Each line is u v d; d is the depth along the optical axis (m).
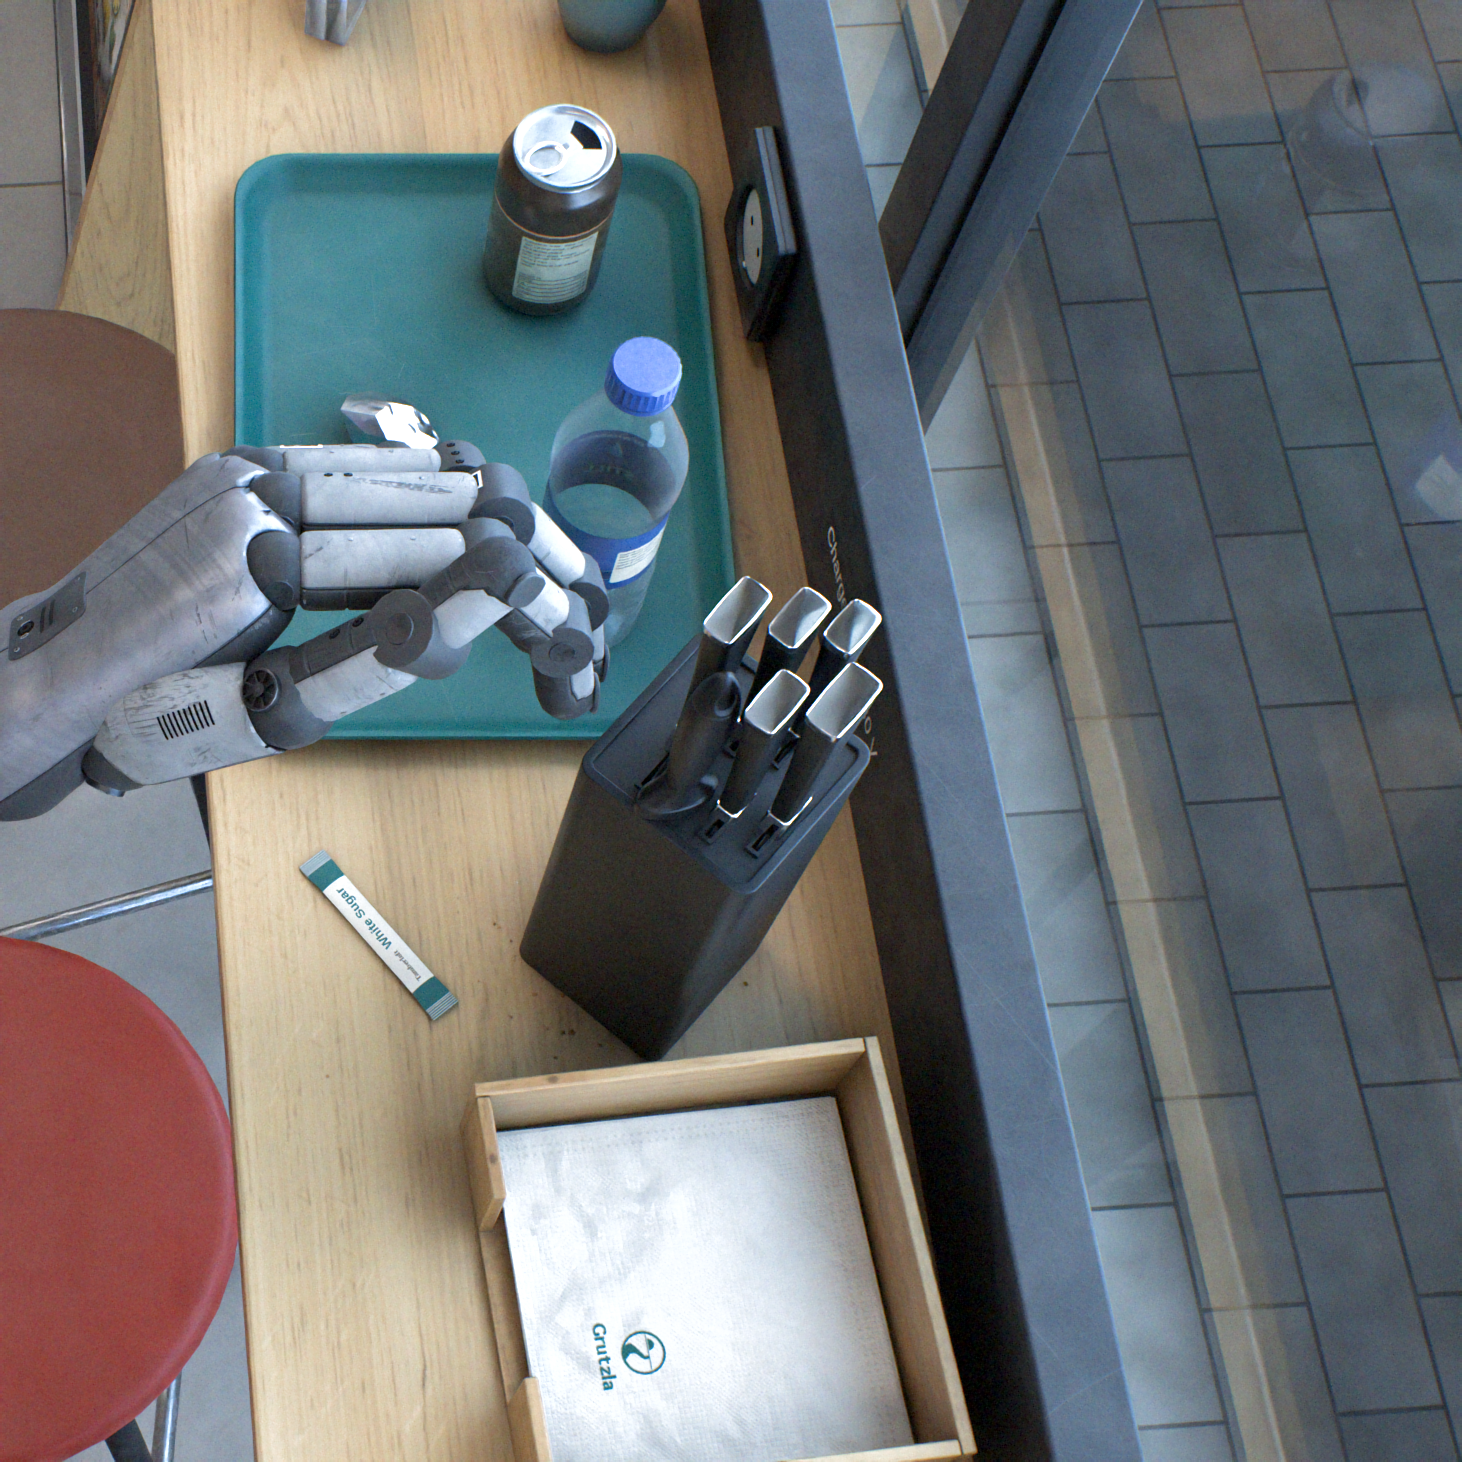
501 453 1.304
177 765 0.931
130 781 0.951
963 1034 1.069
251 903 1.205
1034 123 1.196
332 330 1.337
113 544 0.973
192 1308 1.430
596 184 1.242
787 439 1.295
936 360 1.388
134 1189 1.453
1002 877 1.096
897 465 1.183
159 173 1.925
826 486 1.228
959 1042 1.075
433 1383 1.110
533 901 1.205
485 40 1.423
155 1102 1.477
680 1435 1.085
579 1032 1.177
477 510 0.921
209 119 1.400
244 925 1.200
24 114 2.725
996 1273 1.045
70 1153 1.462
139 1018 1.501
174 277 1.357
